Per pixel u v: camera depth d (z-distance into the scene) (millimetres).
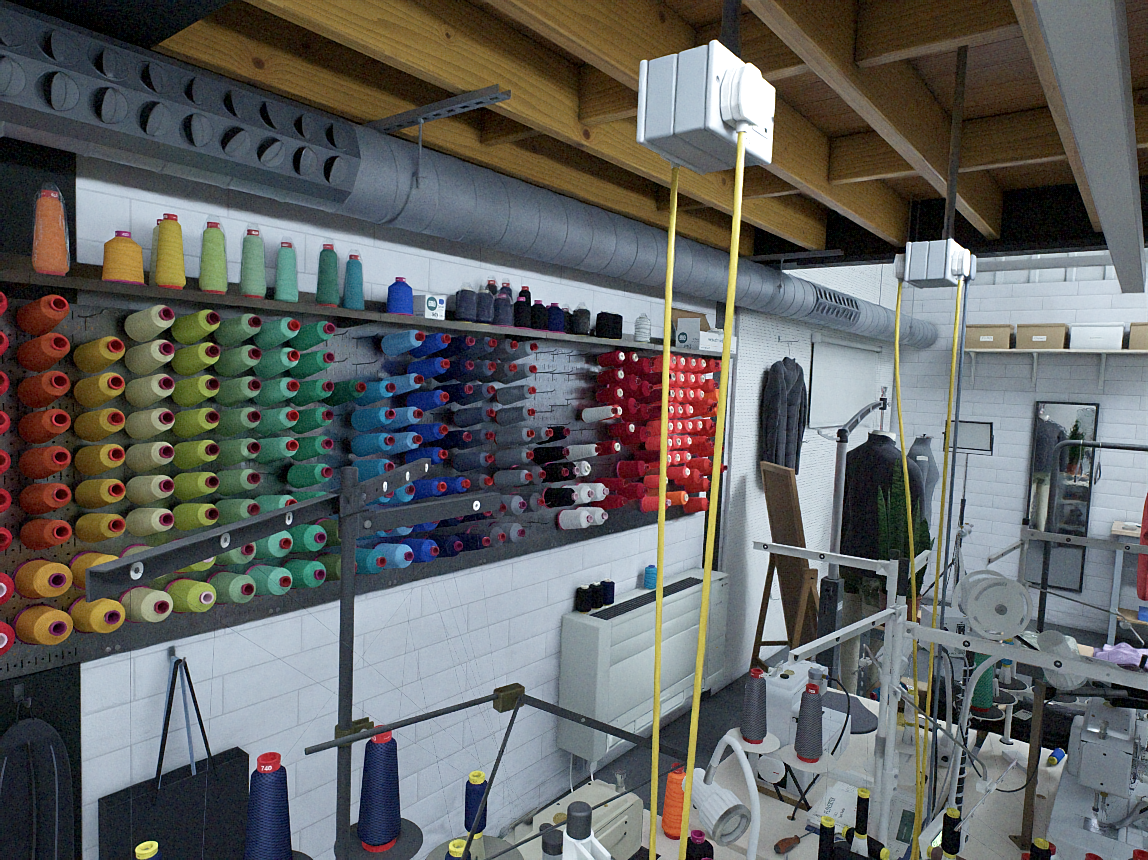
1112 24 803
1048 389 5910
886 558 2859
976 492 6259
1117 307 5616
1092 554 5765
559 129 1993
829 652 3418
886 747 1403
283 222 2003
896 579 1527
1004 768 2103
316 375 2095
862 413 3463
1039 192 3063
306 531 1980
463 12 1700
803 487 5116
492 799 2862
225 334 1806
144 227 1734
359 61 1921
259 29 1708
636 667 3242
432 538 2430
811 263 3473
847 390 5612
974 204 2678
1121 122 1086
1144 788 1871
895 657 1385
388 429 2252
